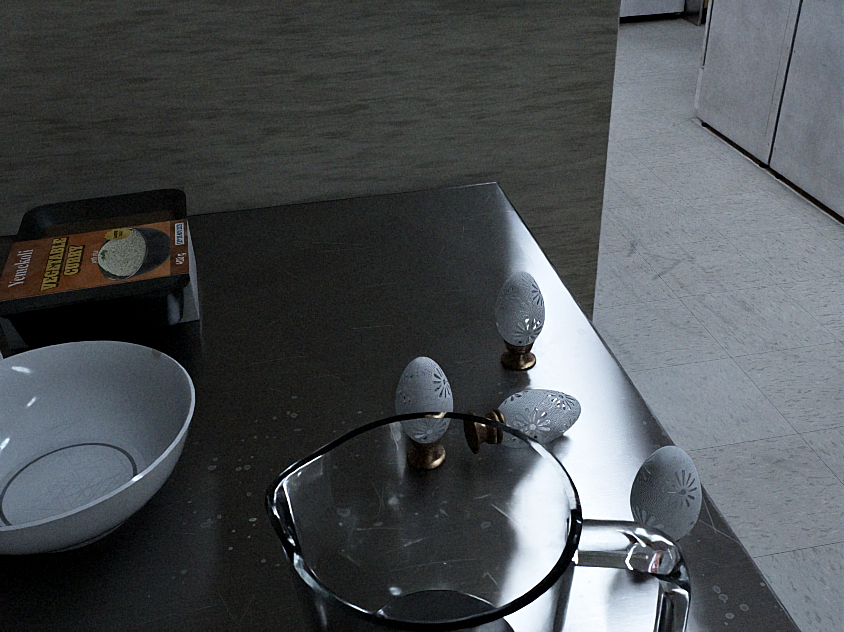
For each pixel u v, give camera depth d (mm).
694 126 3538
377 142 790
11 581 423
